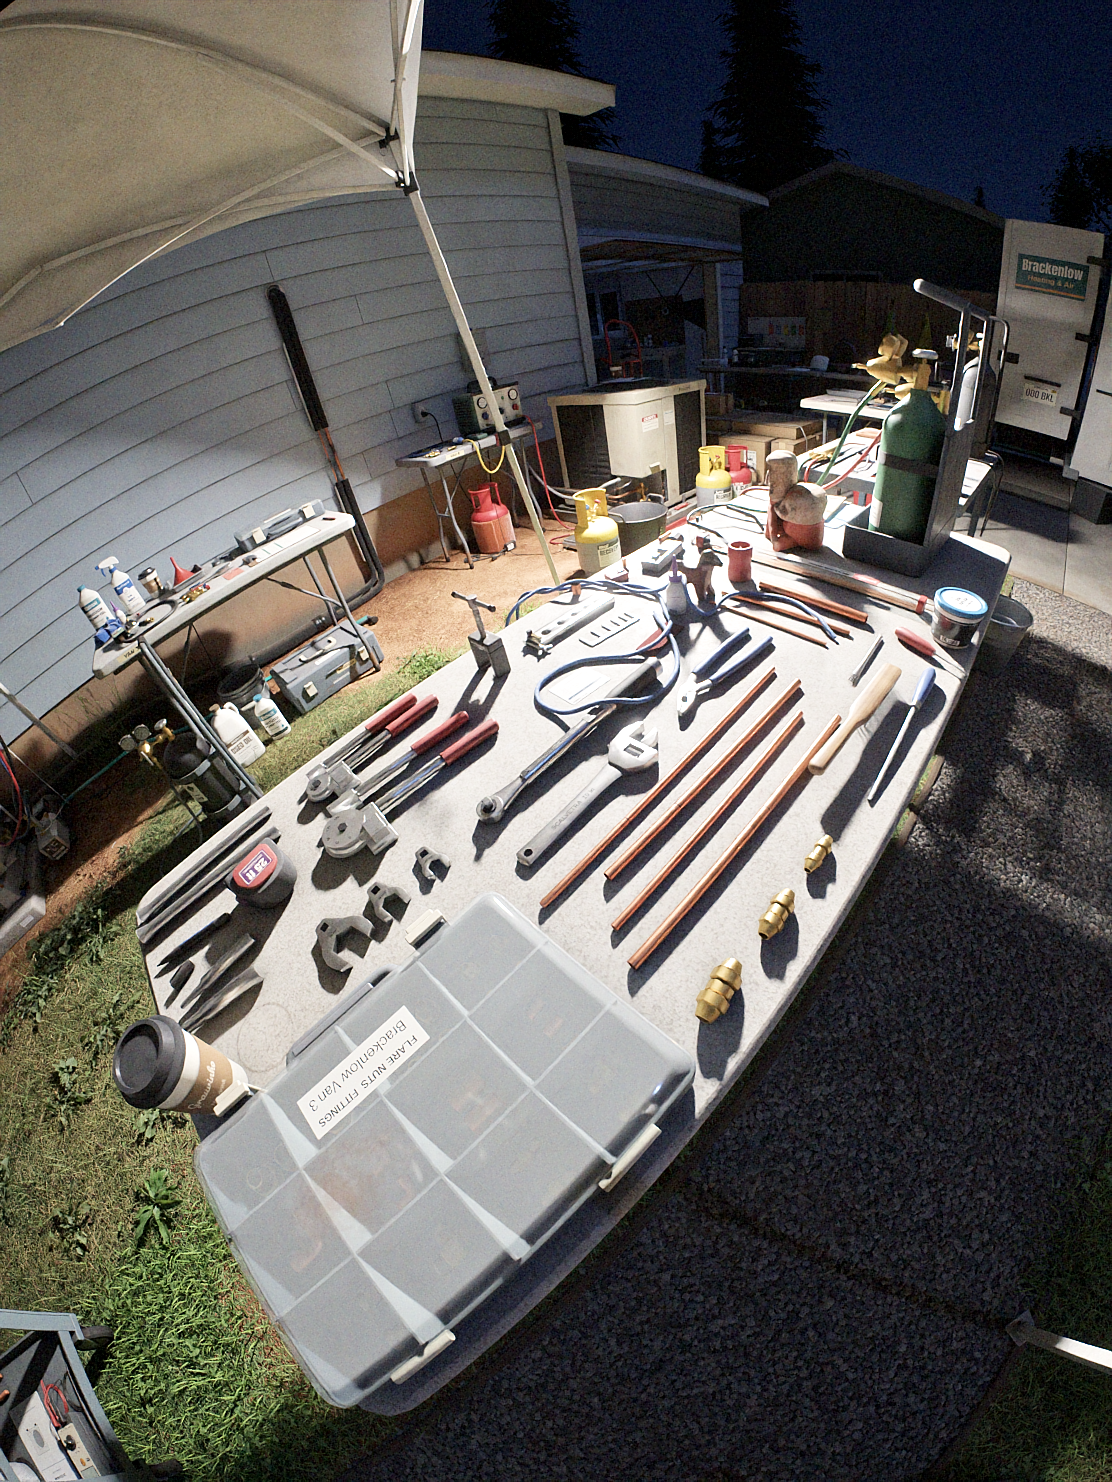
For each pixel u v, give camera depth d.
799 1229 0.754
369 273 1.949
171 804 1.839
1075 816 1.278
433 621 2.575
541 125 1.911
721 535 1.076
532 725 0.734
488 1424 0.520
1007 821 1.321
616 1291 0.715
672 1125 0.368
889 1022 1.016
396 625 2.614
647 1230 0.797
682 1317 0.666
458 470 3.028
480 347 2.570
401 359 2.369
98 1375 0.405
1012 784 1.401
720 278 5.049
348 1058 0.360
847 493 3.325
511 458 1.833
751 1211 0.796
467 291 2.382
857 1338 0.577
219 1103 0.328
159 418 1.634
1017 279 2.337
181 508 1.931
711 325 5.516
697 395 2.800
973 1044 0.934
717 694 0.732
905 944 1.133
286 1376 0.548
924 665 0.728
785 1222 0.769
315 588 2.724
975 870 1.236
